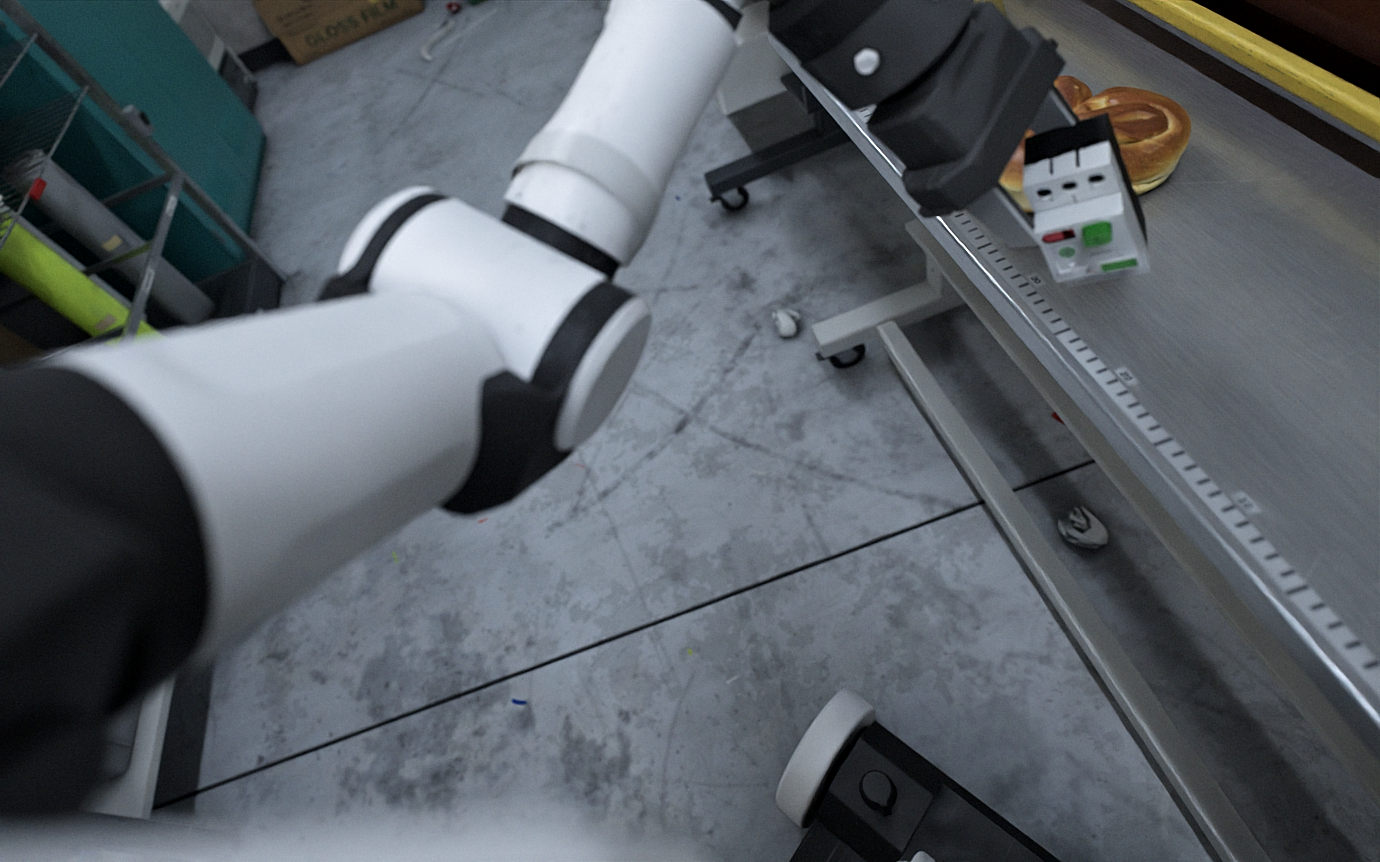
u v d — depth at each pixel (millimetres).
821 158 2052
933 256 1234
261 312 2281
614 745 1287
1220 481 439
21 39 1978
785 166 1927
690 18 347
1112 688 1025
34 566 112
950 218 625
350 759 1417
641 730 1288
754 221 1980
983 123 406
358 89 3258
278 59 3773
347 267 324
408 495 248
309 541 203
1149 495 907
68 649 112
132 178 2297
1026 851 893
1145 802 1029
